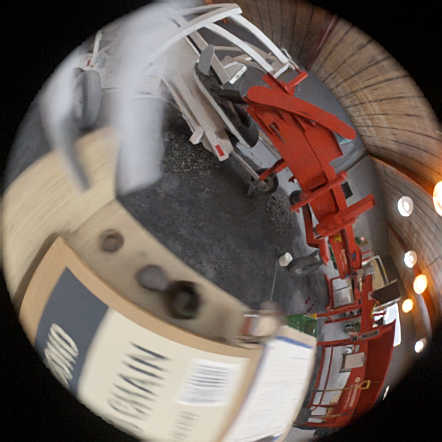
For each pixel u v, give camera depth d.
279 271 1.842
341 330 2.919
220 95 1.077
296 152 1.197
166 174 1.316
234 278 1.290
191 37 0.750
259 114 1.085
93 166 0.066
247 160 3.051
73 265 0.052
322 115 0.781
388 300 1.899
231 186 2.014
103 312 0.055
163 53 0.585
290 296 1.752
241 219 1.796
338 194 1.264
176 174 1.411
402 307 3.239
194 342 0.086
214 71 1.278
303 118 0.953
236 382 0.078
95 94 0.428
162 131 1.563
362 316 1.242
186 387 0.055
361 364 0.515
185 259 1.063
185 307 0.132
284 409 0.082
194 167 1.645
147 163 1.202
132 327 0.064
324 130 0.931
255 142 1.731
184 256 1.070
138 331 0.065
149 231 0.961
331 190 1.267
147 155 1.231
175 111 2.098
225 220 1.590
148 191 1.094
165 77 0.833
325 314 1.856
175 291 0.111
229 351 0.097
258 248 1.759
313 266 1.234
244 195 2.118
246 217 1.890
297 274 1.486
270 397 0.099
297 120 0.990
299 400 0.109
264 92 0.841
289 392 0.117
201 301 0.120
